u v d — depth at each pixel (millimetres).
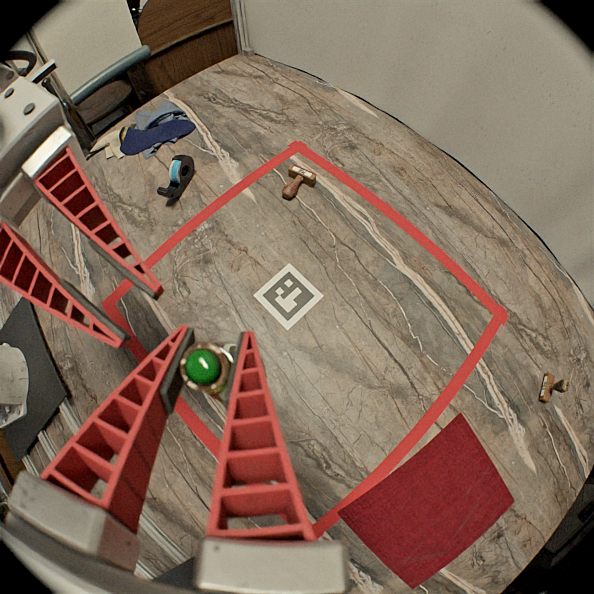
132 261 507
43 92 61
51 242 529
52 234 536
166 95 679
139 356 453
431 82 464
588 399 407
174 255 509
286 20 544
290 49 644
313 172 563
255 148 586
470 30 290
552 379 412
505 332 462
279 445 60
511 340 457
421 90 501
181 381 86
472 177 571
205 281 493
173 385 78
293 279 493
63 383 433
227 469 56
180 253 510
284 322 471
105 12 424
